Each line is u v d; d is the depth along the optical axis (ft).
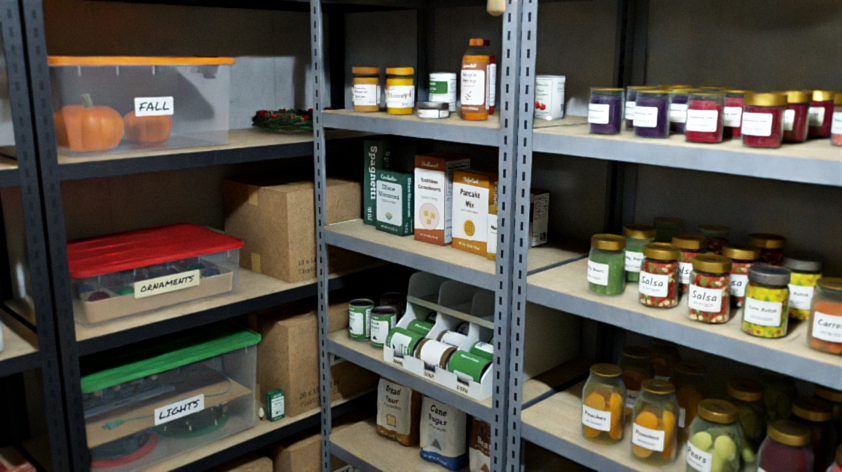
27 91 5.537
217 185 8.482
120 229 7.794
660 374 6.199
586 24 6.815
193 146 6.795
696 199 6.339
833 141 4.676
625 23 6.430
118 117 6.255
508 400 6.173
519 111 5.560
